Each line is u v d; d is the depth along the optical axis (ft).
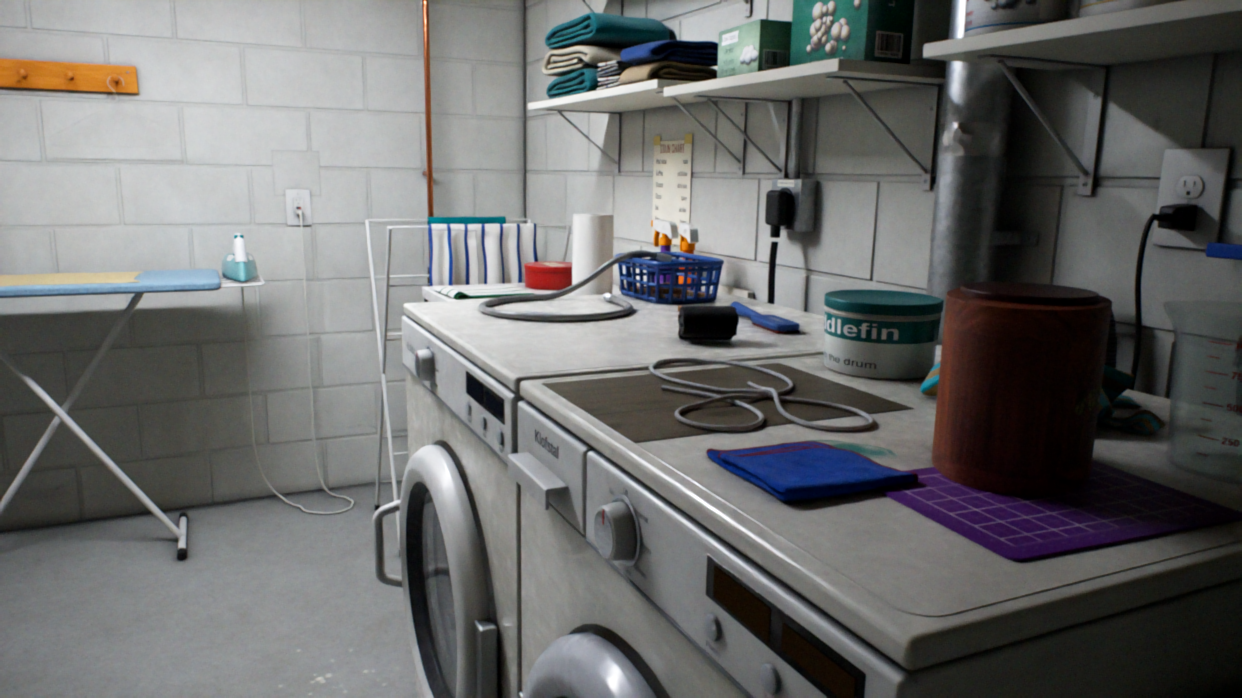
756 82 5.166
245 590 8.540
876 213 5.618
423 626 5.361
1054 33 3.368
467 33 10.914
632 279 6.019
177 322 10.159
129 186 9.703
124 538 9.681
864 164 5.677
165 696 6.812
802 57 5.171
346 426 11.198
